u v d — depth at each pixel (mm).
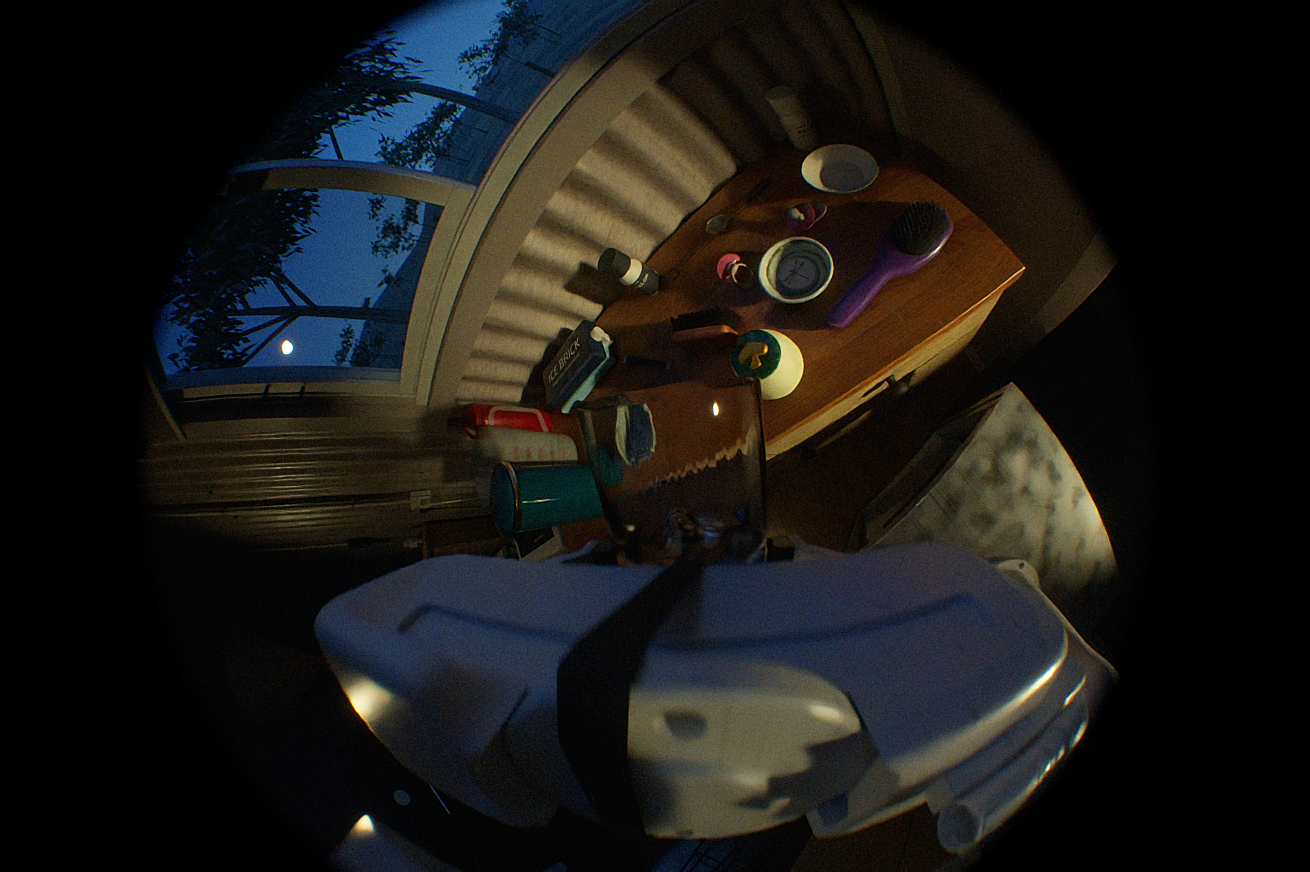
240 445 259
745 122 230
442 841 1951
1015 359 315
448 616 63
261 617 1029
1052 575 127
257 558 599
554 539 734
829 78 125
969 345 516
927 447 613
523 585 78
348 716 2627
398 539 1209
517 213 295
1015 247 141
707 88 174
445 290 381
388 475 733
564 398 558
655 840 1658
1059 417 314
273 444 345
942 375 489
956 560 57
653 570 86
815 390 299
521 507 370
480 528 1324
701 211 375
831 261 245
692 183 336
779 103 164
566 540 656
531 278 427
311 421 382
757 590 69
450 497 1061
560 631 58
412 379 517
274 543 609
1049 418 349
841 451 909
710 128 247
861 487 863
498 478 387
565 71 136
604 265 375
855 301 240
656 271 447
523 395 708
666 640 54
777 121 228
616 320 518
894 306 223
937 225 141
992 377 463
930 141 135
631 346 493
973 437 239
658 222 392
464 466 887
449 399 579
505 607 66
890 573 62
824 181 232
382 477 720
